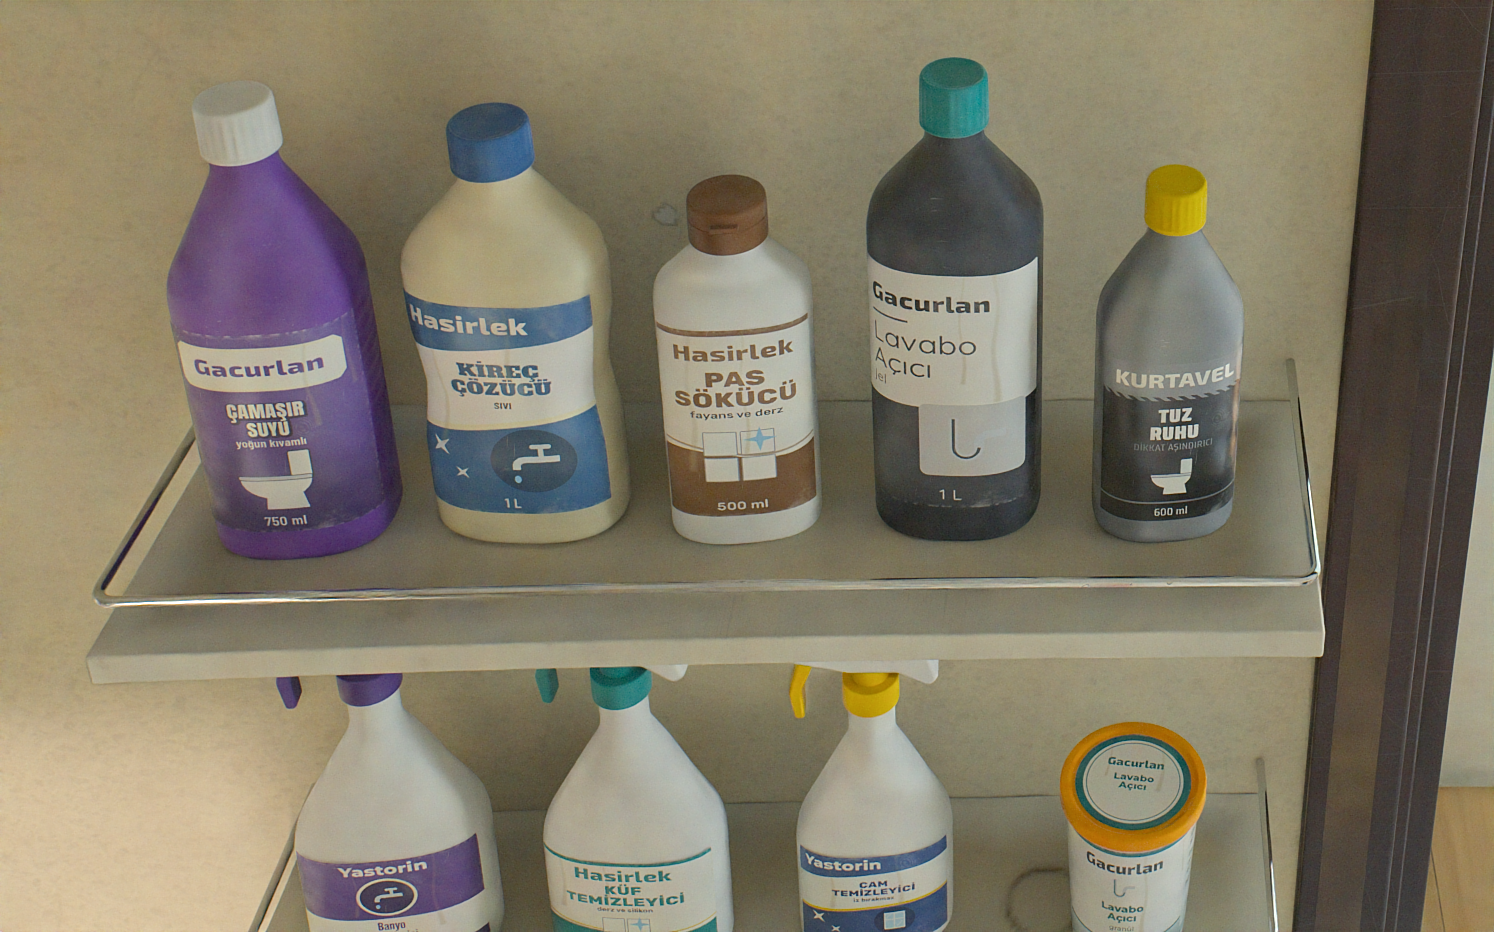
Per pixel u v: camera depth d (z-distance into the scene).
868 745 1.270
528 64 1.156
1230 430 1.157
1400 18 1.159
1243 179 1.218
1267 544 1.186
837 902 1.312
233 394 1.089
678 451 1.136
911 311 1.099
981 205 1.080
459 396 1.116
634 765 1.248
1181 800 1.300
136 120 1.159
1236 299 1.129
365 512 1.145
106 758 1.376
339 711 1.371
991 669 1.390
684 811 1.269
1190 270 1.105
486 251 1.074
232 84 1.058
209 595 1.080
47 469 1.266
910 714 1.405
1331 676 1.394
